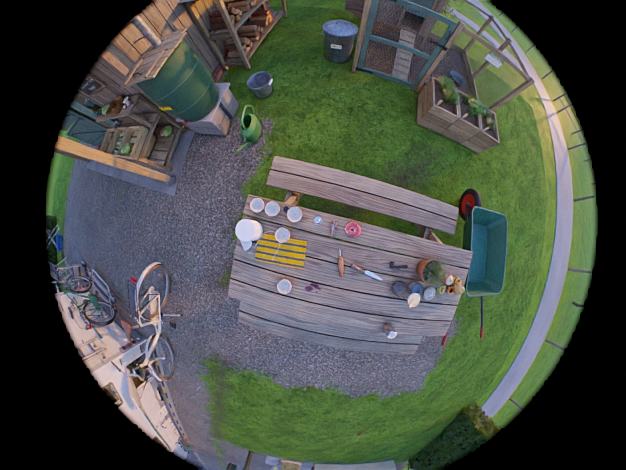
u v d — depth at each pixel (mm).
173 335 1900
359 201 1510
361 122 1989
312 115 1991
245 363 1896
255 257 1193
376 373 1894
